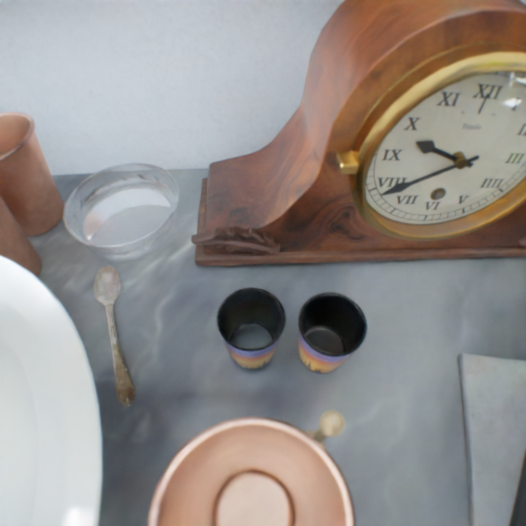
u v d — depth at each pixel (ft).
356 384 0.893
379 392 0.879
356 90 0.647
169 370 0.919
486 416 0.802
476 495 0.696
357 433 0.820
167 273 1.104
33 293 0.655
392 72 0.617
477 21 0.535
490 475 0.719
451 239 1.026
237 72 1.114
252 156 1.152
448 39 0.563
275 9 0.960
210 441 0.516
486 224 0.870
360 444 0.804
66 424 0.538
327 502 0.506
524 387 0.840
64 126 1.242
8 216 0.910
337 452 0.795
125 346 0.958
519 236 1.023
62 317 0.614
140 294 1.059
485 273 1.096
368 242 1.027
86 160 1.373
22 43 0.989
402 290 1.062
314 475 0.537
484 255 1.066
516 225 0.979
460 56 0.550
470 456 0.755
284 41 1.036
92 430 0.502
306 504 0.611
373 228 0.976
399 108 0.611
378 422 0.834
